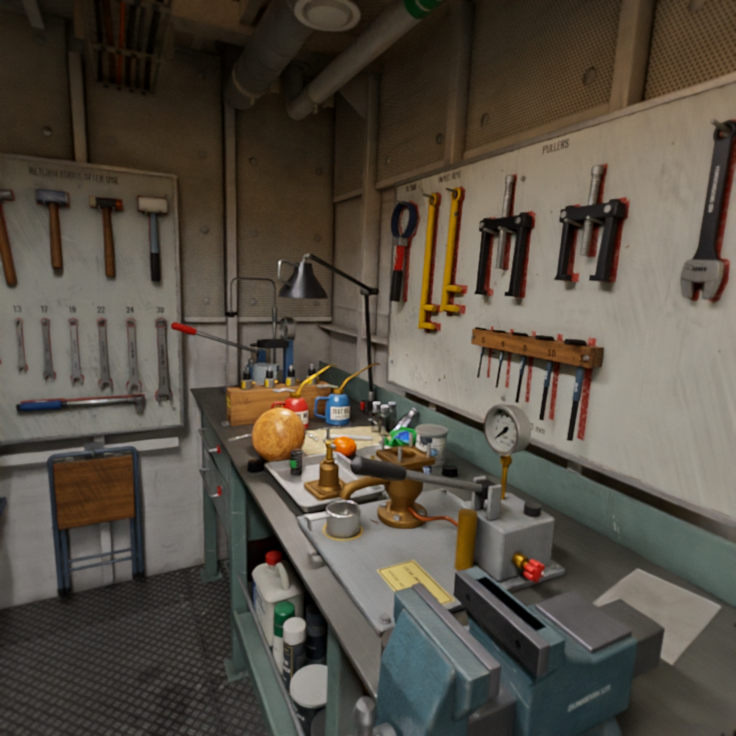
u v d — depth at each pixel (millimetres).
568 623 540
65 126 1788
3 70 1681
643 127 849
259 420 1269
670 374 828
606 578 837
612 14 970
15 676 1664
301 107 1886
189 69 1938
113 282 1882
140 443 2061
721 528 863
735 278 733
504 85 1245
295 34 1277
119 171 1827
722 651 676
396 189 1602
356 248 2132
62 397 1871
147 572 2241
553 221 1034
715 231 739
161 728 1494
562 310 1024
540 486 1126
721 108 739
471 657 414
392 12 1232
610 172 910
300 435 1254
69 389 1877
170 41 1510
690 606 766
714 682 621
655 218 838
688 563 833
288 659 1333
